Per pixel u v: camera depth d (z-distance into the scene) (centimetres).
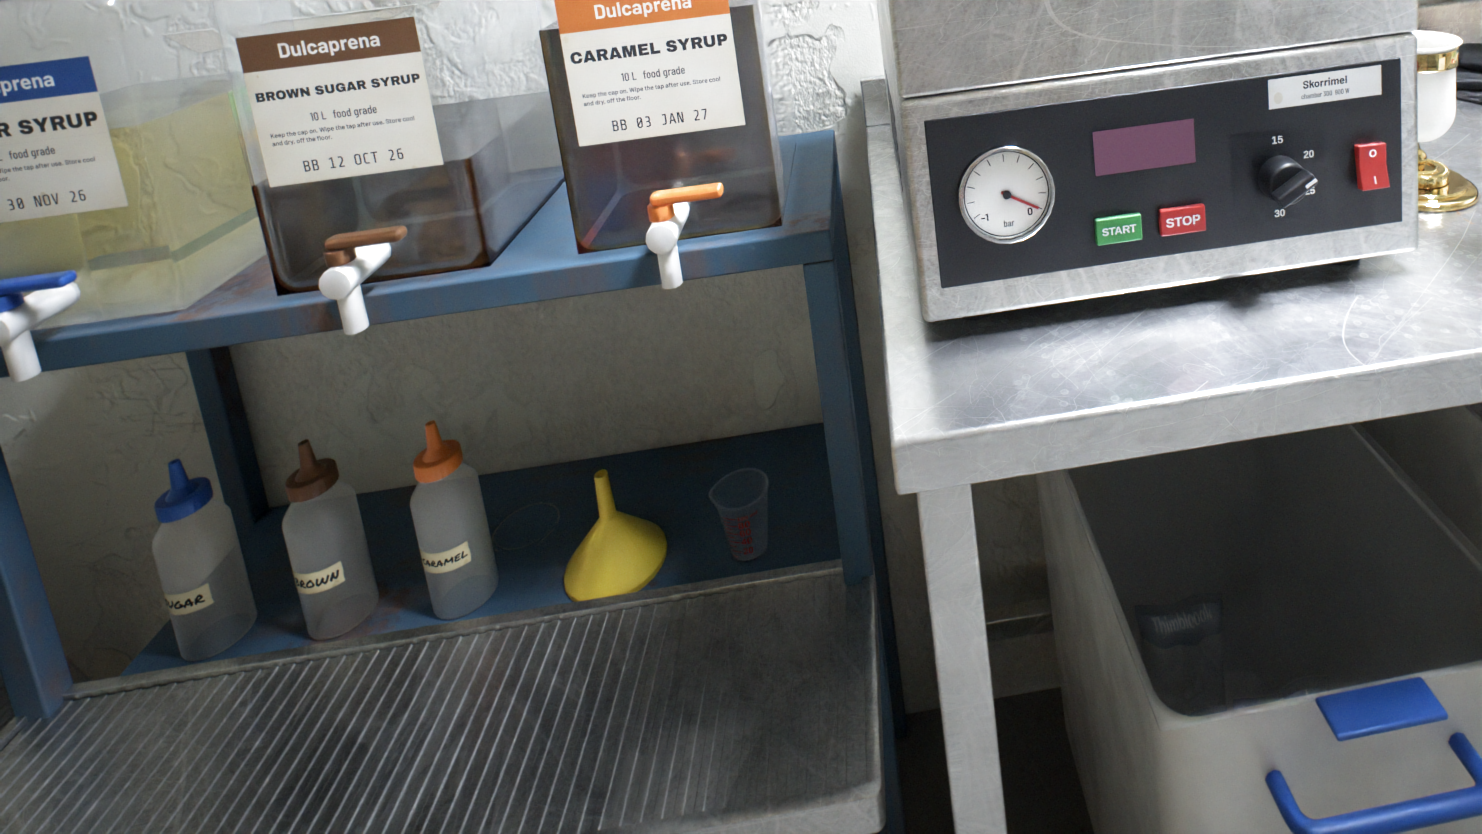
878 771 65.6
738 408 112.6
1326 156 57.6
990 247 56.7
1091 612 78.4
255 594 94.7
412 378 108.4
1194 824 60.2
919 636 120.1
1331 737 59.7
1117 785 77.5
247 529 106.2
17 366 69.1
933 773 113.6
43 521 107.4
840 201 105.8
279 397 107.4
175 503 85.5
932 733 118.7
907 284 66.3
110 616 110.1
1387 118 57.5
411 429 109.4
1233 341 54.4
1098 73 56.0
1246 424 50.1
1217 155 56.9
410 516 104.2
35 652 78.6
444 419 109.6
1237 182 57.4
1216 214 57.6
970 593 54.1
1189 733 58.6
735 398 112.3
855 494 82.1
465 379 109.0
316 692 78.4
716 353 111.1
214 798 69.8
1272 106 56.7
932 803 110.0
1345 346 52.6
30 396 104.9
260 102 72.6
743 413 112.7
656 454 110.4
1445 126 68.6
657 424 112.0
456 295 76.0
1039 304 57.8
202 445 107.5
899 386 53.6
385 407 108.7
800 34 105.6
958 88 55.0
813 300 78.7
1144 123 56.2
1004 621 113.2
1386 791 61.1
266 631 89.6
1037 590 120.5
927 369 55.1
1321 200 58.1
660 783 67.0
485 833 65.1
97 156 72.2
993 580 119.6
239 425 105.6
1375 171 57.4
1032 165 55.8
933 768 114.2
